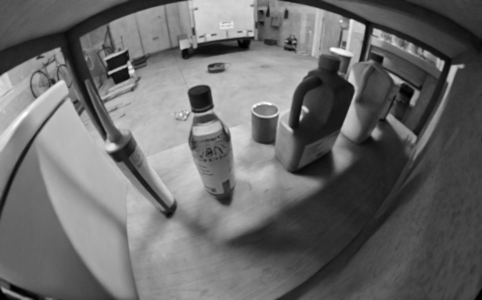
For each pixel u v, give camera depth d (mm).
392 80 313
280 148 382
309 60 3146
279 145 382
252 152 446
